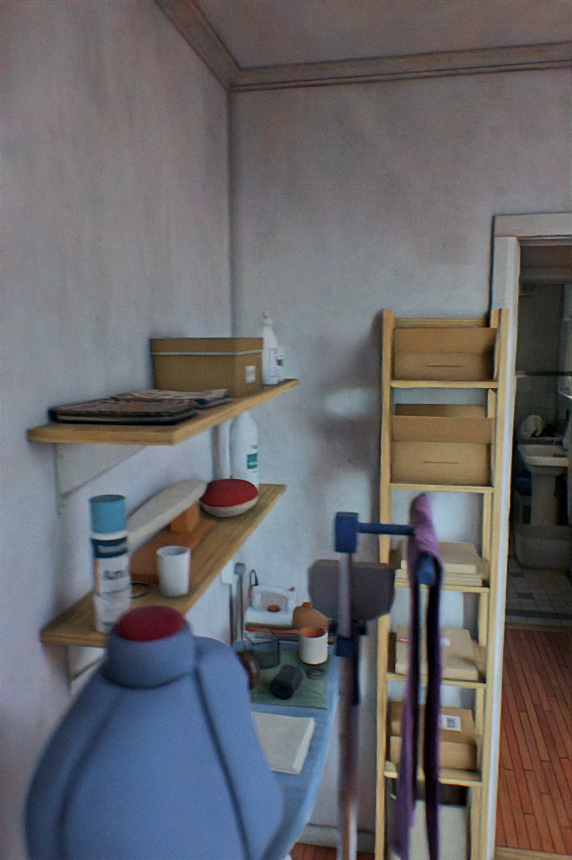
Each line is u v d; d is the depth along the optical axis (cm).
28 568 105.0
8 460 99.3
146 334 148.8
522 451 538.6
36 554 107.2
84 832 56.5
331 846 236.5
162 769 62.0
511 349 202.3
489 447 179.4
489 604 182.8
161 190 155.6
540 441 592.9
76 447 119.1
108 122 128.6
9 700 100.8
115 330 133.5
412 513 102.5
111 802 57.8
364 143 202.0
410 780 86.5
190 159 174.8
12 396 99.9
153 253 151.8
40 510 108.1
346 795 102.8
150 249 150.0
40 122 105.7
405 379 183.2
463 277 202.1
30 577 105.6
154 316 153.1
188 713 66.8
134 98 140.0
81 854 56.5
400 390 210.5
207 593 197.5
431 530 90.8
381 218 204.1
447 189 199.4
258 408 220.1
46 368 108.9
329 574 105.8
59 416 109.5
